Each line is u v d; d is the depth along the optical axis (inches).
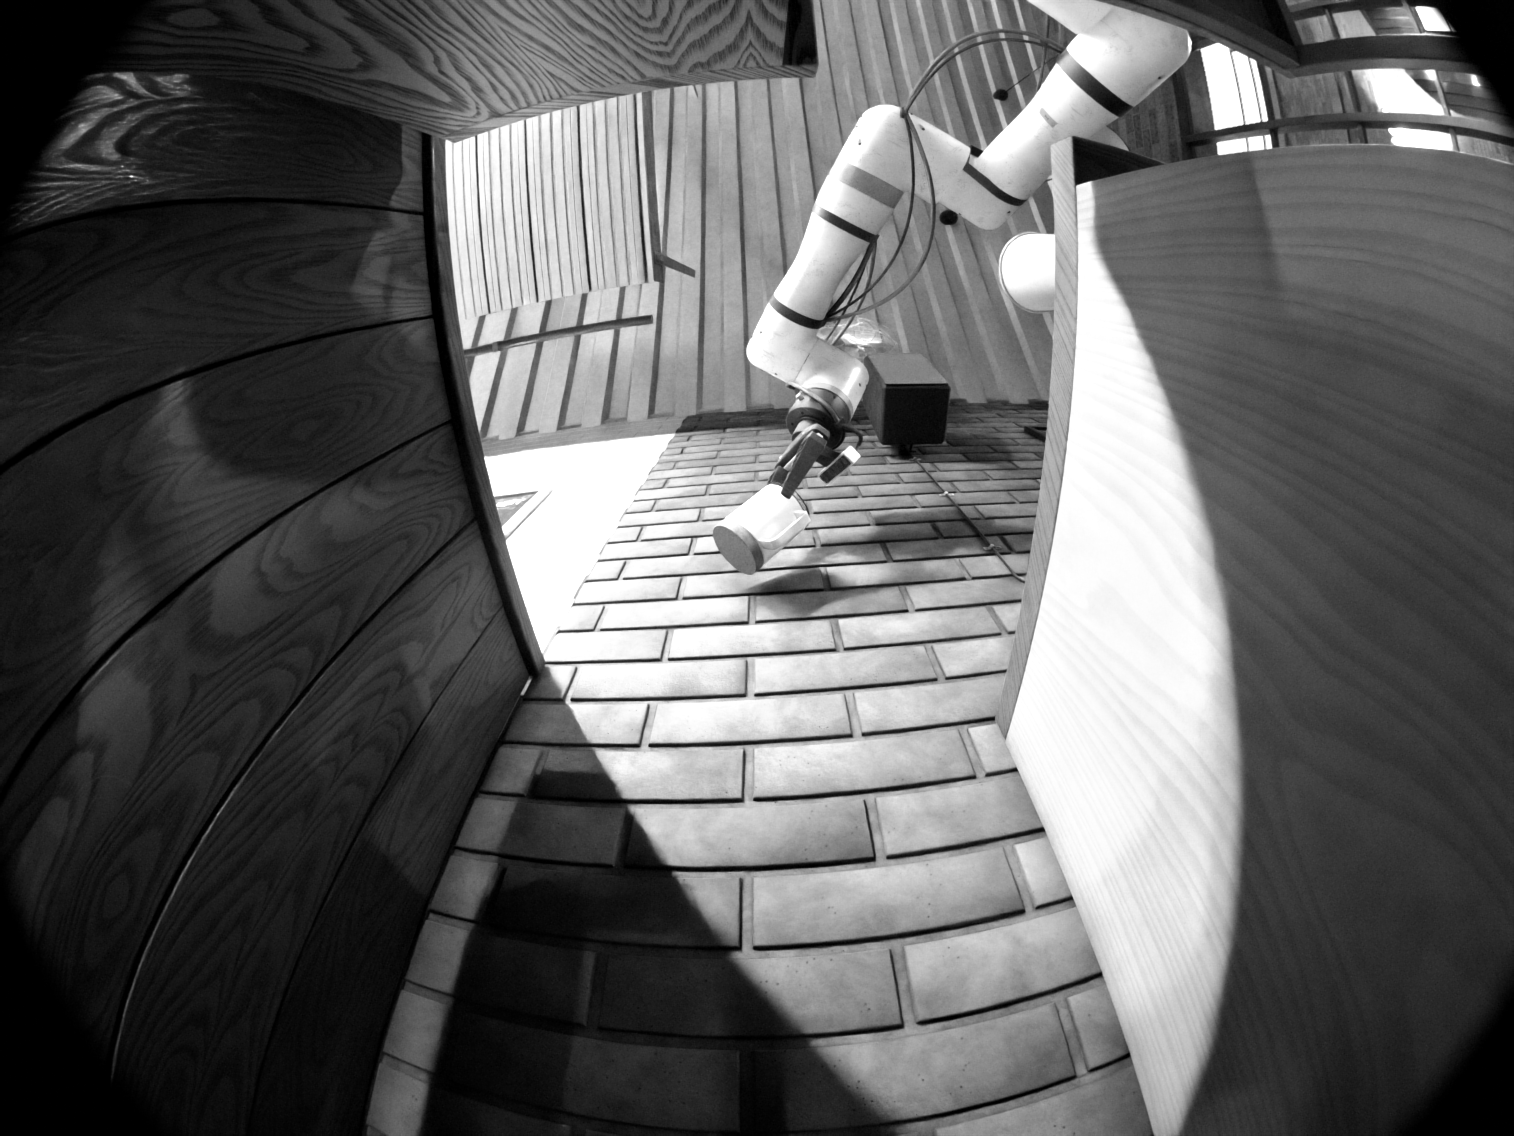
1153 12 7.48
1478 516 2.16
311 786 9.41
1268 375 6.01
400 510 15.17
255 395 8.26
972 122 94.50
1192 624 8.82
